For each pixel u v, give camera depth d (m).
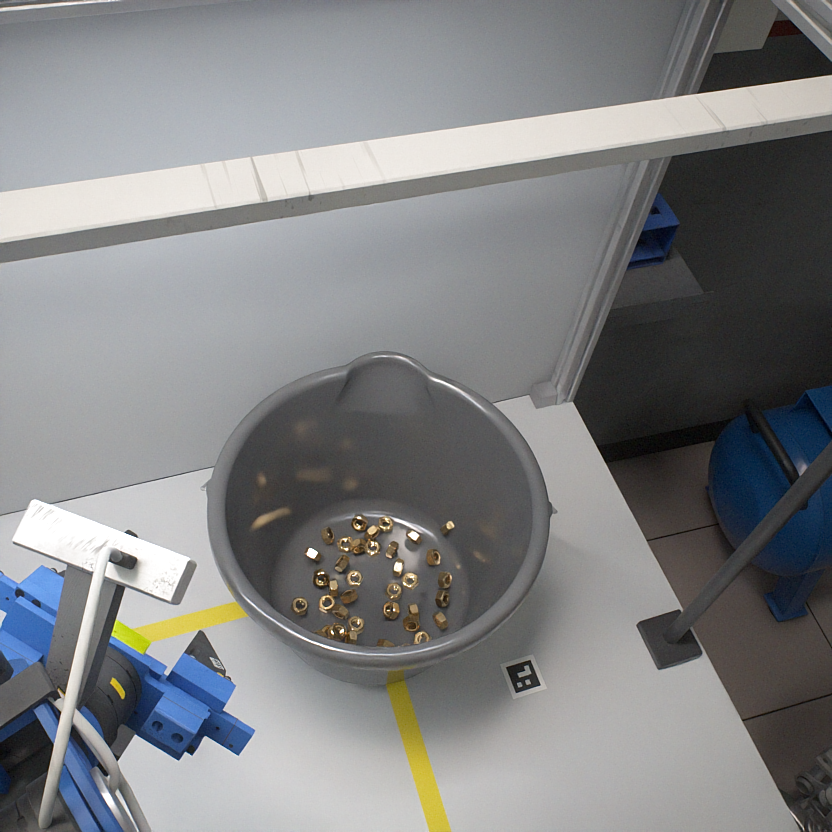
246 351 0.997
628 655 1.061
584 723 1.009
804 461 1.687
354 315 1.007
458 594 1.079
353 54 0.733
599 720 1.012
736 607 2.045
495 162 0.482
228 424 1.099
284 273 0.916
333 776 0.952
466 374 1.184
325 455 1.048
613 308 1.275
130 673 0.536
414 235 0.933
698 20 0.788
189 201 0.443
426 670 1.029
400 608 1.066
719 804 0.969
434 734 0.987
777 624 2.029
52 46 0.646
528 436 1.237
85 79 0.675
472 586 1.058
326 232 0.888
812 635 2.020
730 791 0.979
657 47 0.833
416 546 1.116
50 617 0.543
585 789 0.967
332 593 1.055
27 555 1.069
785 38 1.266
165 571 0.453
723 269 1.694
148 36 0.664
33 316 0.851
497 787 0.960
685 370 1.974
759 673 1.956
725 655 1.974
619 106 0.522
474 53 0.772
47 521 0.454
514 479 0.944
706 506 2.200
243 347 0.990
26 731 0.460
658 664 1.047
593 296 1.089
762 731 1.881
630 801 0.963
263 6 0.674
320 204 0.463
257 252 0.879
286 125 0.768
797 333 1.979
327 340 1.028
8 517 1.096
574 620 1.081
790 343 2.008
